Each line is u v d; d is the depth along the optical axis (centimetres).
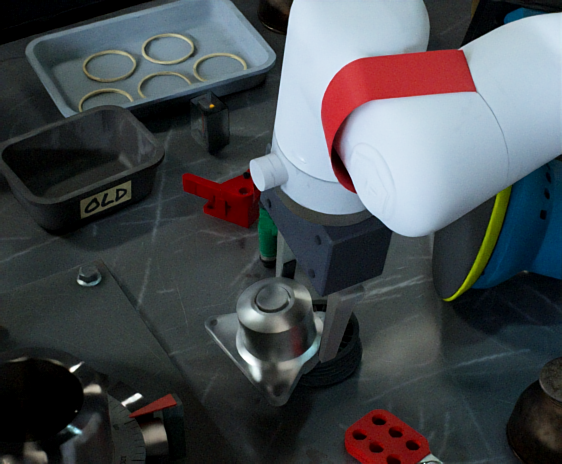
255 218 118.6
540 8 123.9
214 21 139.7
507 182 78.7
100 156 124.7
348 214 88.9
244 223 117.9
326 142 79.5
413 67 77.4
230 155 125.2
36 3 287.2
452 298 106.7
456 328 109.3
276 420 102.8
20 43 138.4
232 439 101.6
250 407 103.7
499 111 76.6
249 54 135.2
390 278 113.5
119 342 106.4
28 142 121.0
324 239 89.6
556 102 78.2
